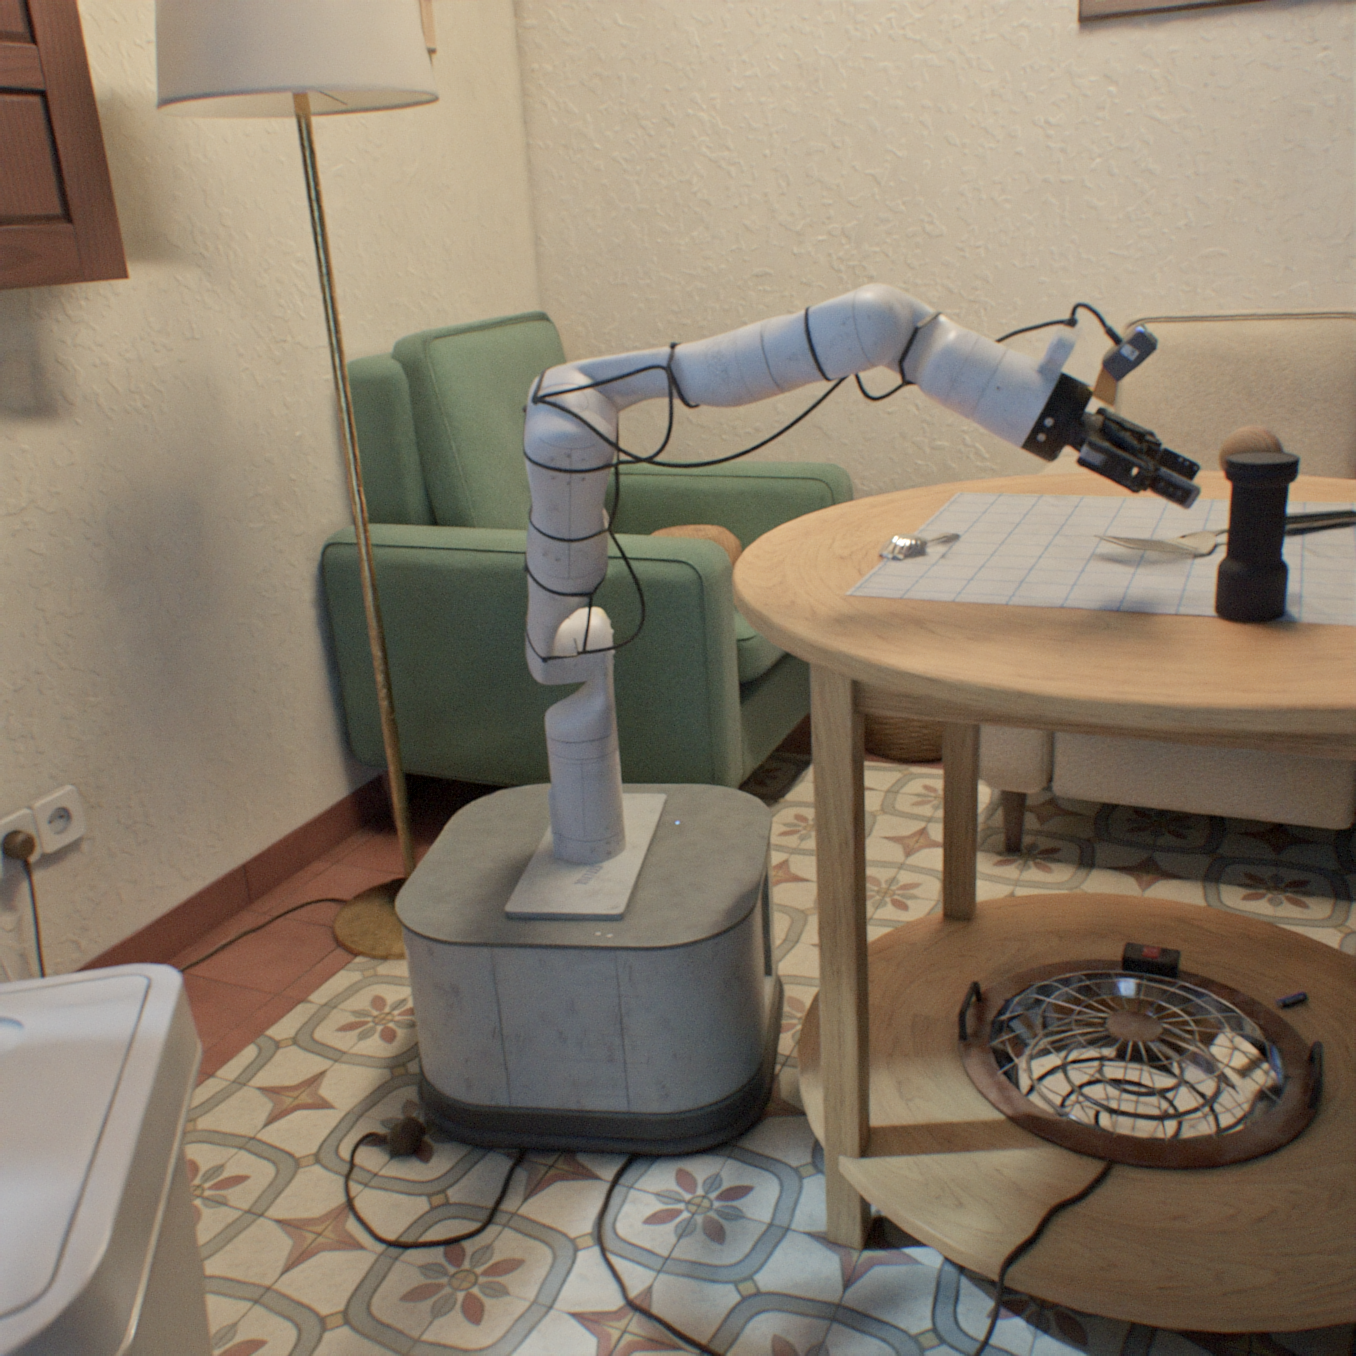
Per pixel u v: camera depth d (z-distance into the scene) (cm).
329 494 246.0
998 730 222.5
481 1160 167.0
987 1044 161.2
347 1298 146.7
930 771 271.7
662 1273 147.3
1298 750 112.5
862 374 282.8
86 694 199.3
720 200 283.1
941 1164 142.9
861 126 266.4
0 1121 81.3
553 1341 139.3
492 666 232.3
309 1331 142.6
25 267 171.5
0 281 168.7
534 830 187.3
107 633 201.9
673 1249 150.8
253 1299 147.4
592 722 168.2
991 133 257.0
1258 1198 135.3
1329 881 219.8
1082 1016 170.1
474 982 161.3
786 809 258.8
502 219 290.9
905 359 122.6
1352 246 238.6
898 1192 139.3
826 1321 139.6
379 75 172.2
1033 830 243.9
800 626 122.2
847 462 290.5
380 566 235.2
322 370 241.4
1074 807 251.8
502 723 235.7
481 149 281.3
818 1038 165.8
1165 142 245.3
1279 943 179.9
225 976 212.6
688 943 156.3
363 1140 171.7
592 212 295.8
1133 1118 156.5
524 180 297.6
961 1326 137.9
